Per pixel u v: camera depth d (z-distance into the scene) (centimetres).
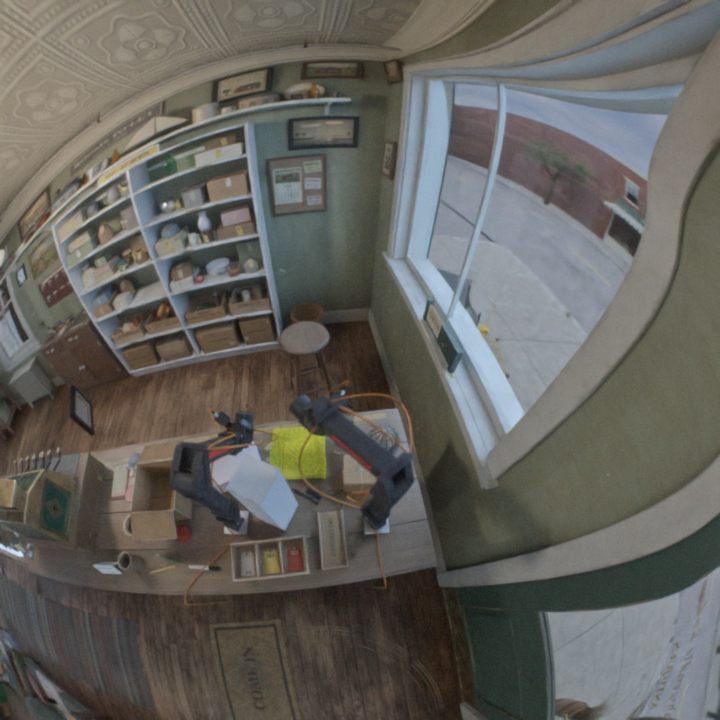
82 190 64.2
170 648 141.5
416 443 196.0
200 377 247.1
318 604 164.4
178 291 182.2
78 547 77.4
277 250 202.3
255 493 68.5
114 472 104.1
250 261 181.1
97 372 223.2
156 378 247.5
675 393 28.5
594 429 53.8
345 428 64.1
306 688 137.9
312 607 163.3
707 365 16.5
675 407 29.1
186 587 85.3
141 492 92.9
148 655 135.8
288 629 156.0
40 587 136.8
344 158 139.0
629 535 41.4
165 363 243.6
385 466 59.1
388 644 153.0
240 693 131.9
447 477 149.7
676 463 29.8
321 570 91.2
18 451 201.4
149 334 212.3
